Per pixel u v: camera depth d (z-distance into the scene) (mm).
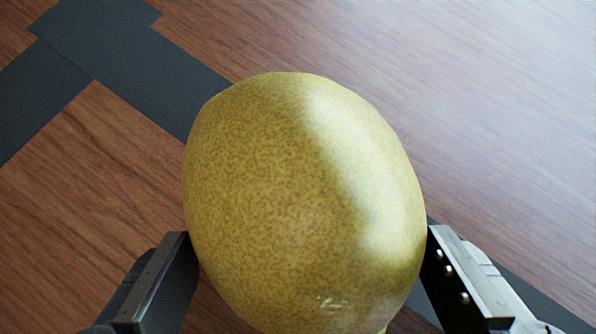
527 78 172
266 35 173
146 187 146
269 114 84
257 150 80
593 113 168
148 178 147
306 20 177
